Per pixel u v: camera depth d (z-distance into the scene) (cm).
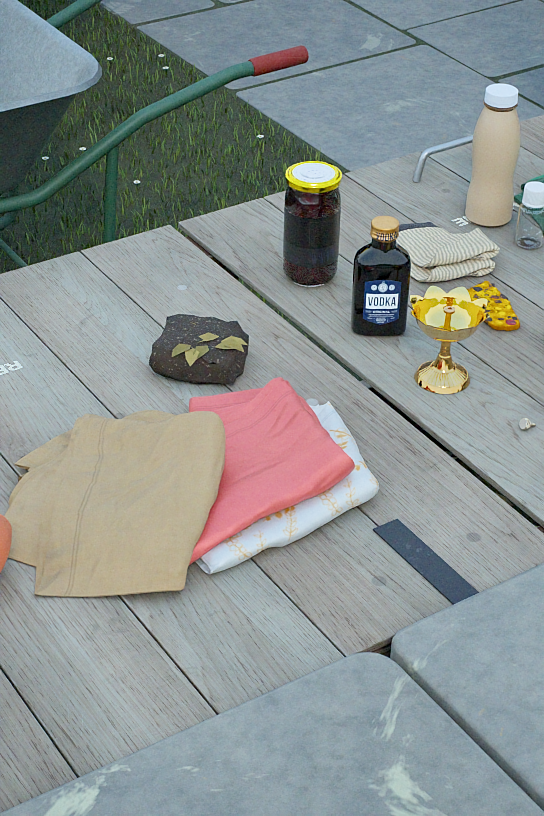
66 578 144.9
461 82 439.2
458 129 414.7
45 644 138.8
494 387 172.3
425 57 453.0
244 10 480.1
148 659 137.4
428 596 144.6
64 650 138.2
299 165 184.5
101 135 409.0
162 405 168.5
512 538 151.5
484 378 173.7
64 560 145.9
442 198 207.8
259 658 137.7
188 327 173.8
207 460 150.7
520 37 466.0
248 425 160.3
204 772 123.4
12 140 297.8
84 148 397.0
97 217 373.2
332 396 170.4
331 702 129.6
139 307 184.7
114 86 433.9
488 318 182.2
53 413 167.0
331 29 468.9
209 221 201.8
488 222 200.8
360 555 149.1
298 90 433.2
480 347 178.7
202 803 120.9
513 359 176.8
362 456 161.7
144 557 144.0
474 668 133.1
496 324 181.3
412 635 136.2
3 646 138.5
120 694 134.0
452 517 153.9
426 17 477.7
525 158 217.7
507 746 126.1
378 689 130.9
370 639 139.9
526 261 194.7
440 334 166.2
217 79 313.8
